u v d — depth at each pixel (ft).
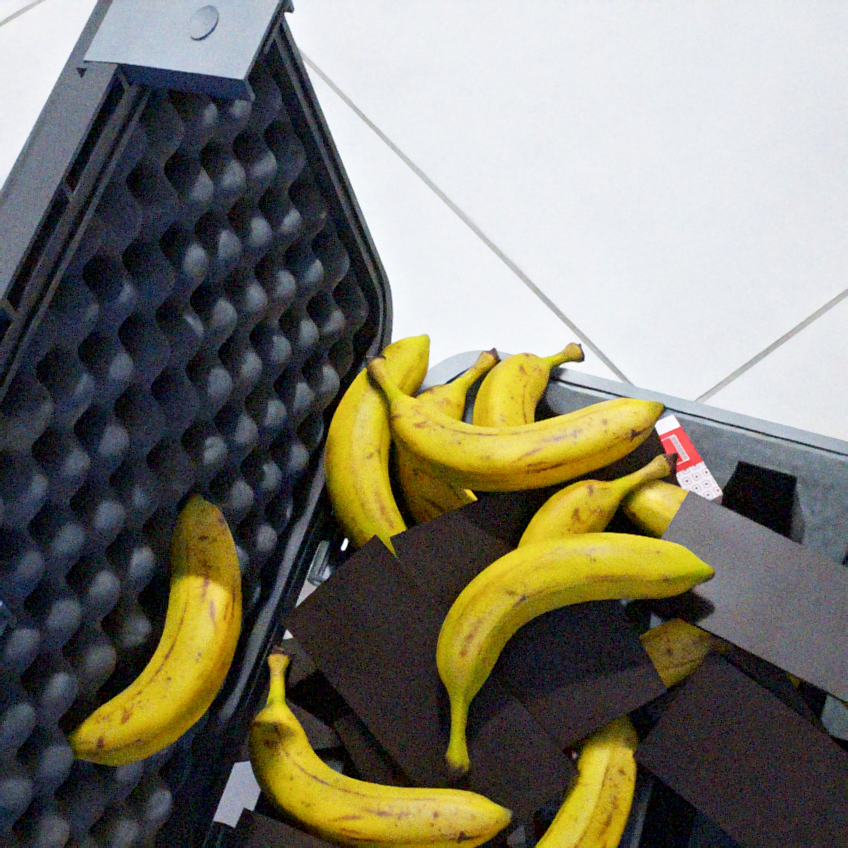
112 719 3.303
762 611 3.677
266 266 3.768
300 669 3.926
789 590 3.701
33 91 5.293
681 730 3.687
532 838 3.793
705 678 3.681
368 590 3.795
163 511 3.526
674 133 5.171
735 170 5.111
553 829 3.653
